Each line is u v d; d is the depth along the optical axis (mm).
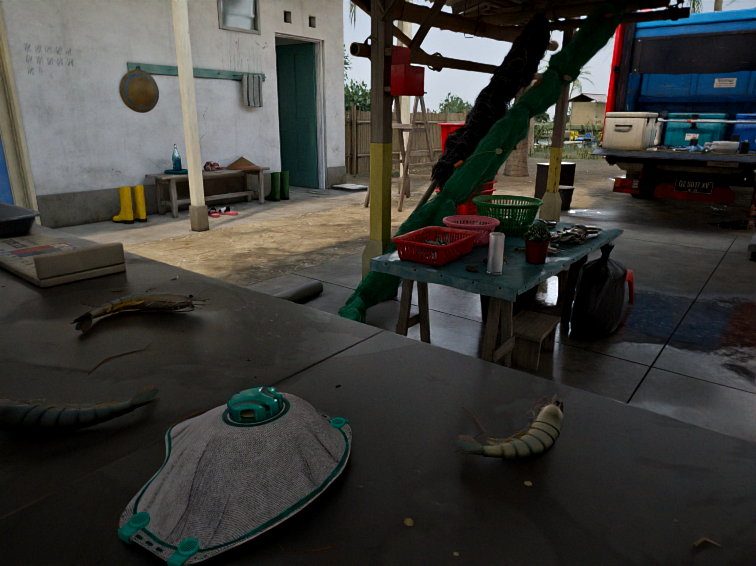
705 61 5874
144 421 392
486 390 442
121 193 5261
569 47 3462
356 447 364
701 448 368
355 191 7772
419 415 404
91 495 316
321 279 3622
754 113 6249
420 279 2137
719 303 3240
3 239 889
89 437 372
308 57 7518
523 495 320
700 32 5866
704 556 277
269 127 6914
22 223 977
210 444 292
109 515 300
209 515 275
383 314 2998
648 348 2595
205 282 716
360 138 9693
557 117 5051
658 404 2088
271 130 6949
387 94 2918
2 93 4672
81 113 5110
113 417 387
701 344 2648
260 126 6798
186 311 595
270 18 6606
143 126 5608
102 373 464
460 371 475
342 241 4717
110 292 672
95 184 5336
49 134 4929
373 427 388
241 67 6412
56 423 369
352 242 4684
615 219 5886
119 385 444
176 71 5758
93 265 724
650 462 352
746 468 347
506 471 342
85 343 523
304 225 5378
